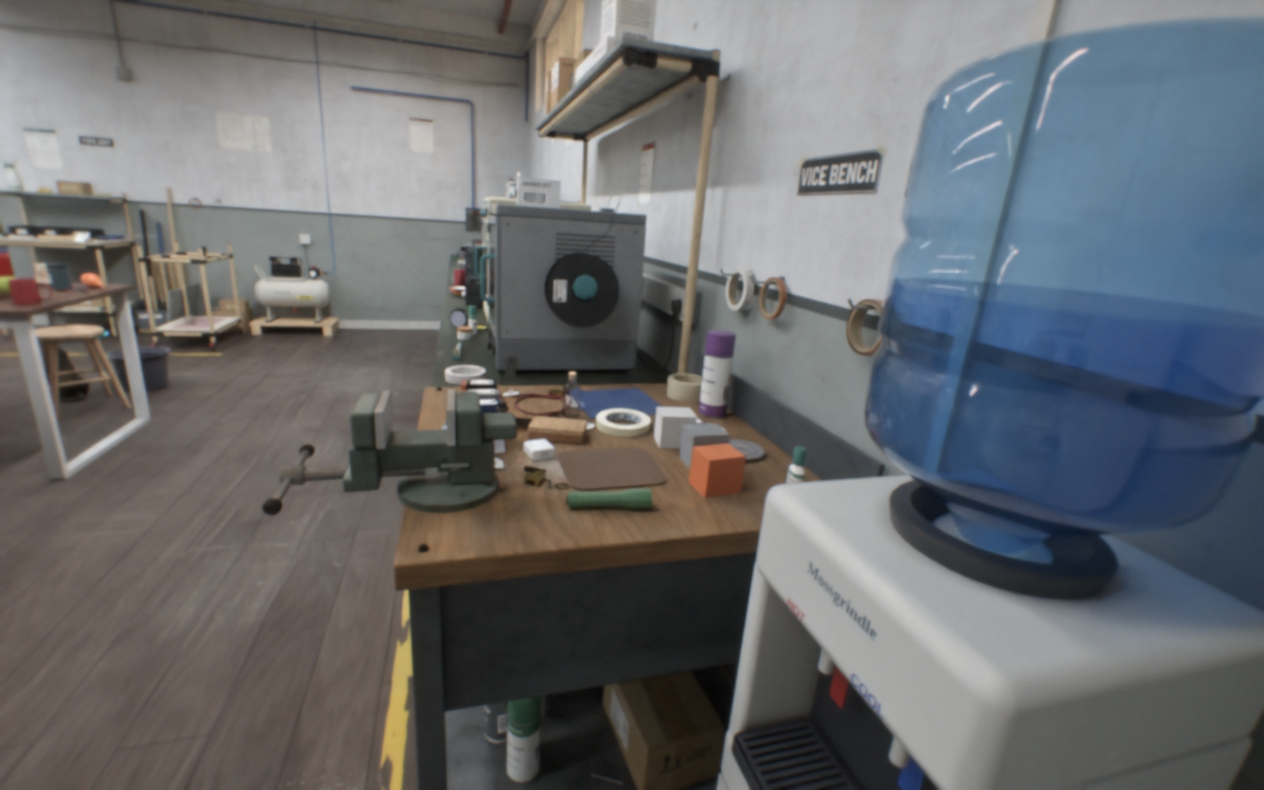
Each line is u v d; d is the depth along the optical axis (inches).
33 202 184.49
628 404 53.58
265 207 202.18
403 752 51.76
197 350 176.49
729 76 57.11
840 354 41.15
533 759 43.11
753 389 49.49
